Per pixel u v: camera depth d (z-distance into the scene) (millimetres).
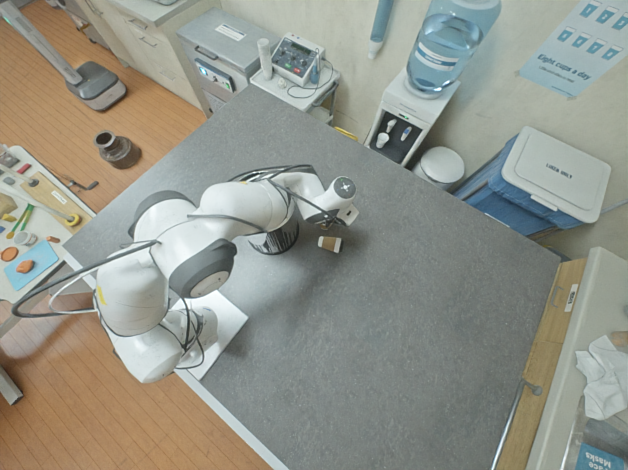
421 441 755
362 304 911
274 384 812
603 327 862
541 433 760
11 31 2934
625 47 843
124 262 356
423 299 919
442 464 734
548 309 1062
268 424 770
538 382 907
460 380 819
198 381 813
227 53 1509
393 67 1419
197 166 1140
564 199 1026
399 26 1234
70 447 1419
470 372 828
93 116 2404
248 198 406
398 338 868
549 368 902
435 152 1533
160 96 2512
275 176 503
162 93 2528
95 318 1694
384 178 1122
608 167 1097
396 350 853
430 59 966
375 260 975
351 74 1627
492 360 842
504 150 1228
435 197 1087
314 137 1210
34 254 1096
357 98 1752
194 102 2241
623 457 846
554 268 968
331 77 1507
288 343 859
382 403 793
